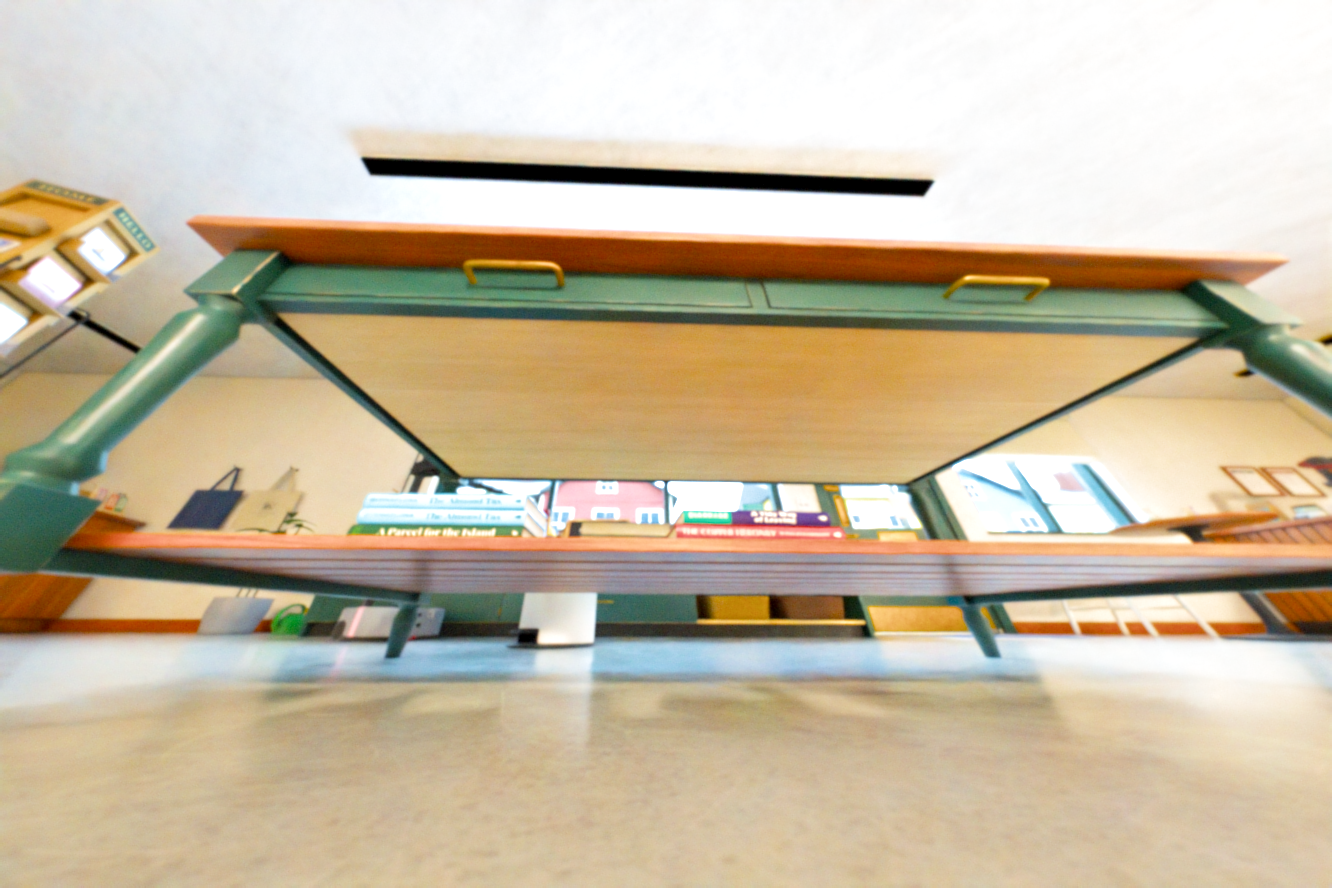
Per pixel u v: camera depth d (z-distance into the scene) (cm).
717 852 15.0
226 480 307.8
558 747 27.3
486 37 156.2
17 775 22.2
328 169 202.3
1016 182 207.3
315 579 64.5
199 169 202.4
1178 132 185.9
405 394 75.0
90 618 245.5
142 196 215.5
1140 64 163.2
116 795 19.7
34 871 13.8
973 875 13.7
